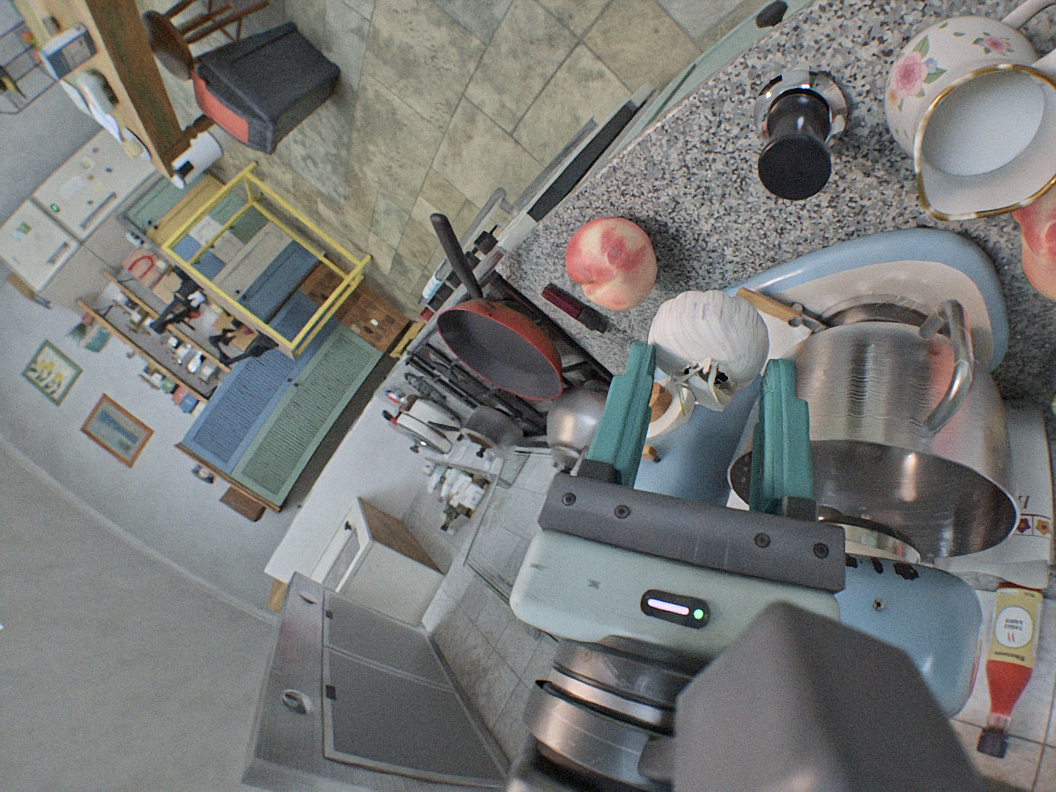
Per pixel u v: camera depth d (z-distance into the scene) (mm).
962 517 197
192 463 2653
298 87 1125
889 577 137
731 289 330
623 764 63
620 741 67
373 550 1198
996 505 163
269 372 2693
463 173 1528
